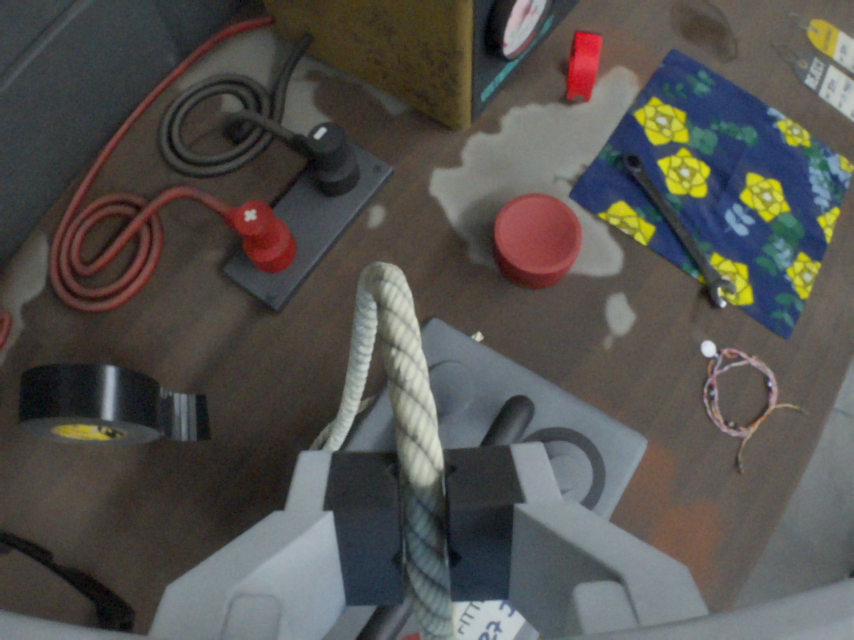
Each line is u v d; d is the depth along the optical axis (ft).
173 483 1.521
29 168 1.652
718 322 1.603
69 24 1.471
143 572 1.447
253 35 1.980
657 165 1.755
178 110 1.860
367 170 1.737
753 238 1.672
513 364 1.072
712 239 1.674
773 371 1.553
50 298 1.701
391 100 1.859
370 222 1.730
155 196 1.791
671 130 1.791
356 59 1.736
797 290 1.618
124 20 1.643
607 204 1.719
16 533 1.477
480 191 1.748
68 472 1.534
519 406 0.901
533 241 1.572
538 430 1.029
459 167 1.775
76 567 1.449
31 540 1.472
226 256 1.716
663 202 1.694
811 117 1.813
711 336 1.592
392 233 1.717
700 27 1.935
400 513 0.319
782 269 1.640
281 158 1.809
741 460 1.475
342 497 0.274
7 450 1.556
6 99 1.429
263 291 1.635
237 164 1.777
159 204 1.657
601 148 1.782
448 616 0.319
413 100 1.749
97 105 1.761
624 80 1.862
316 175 1.627
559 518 0.253
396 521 0.268
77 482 1.525
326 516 0.260
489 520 0.269
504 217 1.594
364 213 1.739
